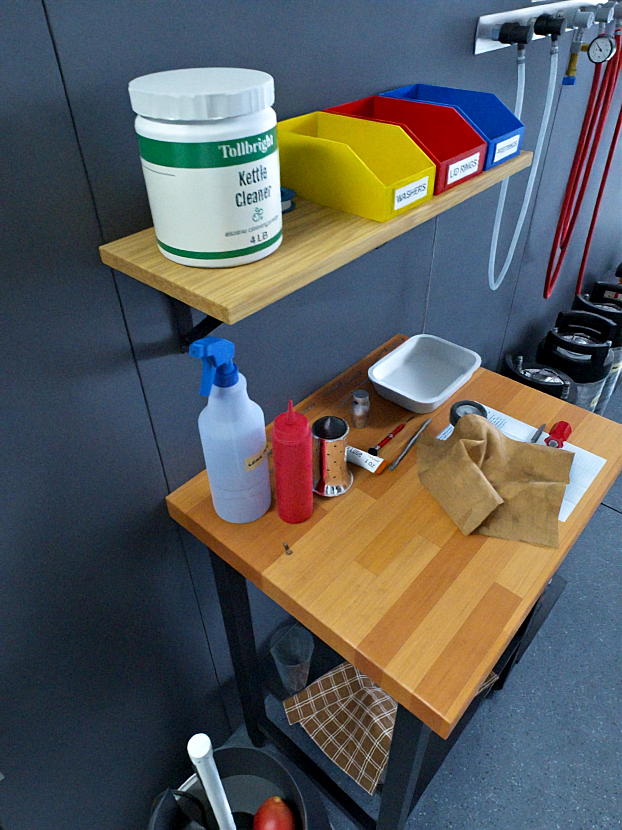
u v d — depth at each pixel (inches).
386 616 28.07
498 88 44.13
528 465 35.50
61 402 26.24
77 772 39.47
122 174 23.90
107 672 37.33
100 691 37.61
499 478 34.98
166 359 29.98
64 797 39.53
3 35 18.78
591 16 44.69
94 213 23.68
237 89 18.98
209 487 34.93
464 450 33.08
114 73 21.96
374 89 33.49
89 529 30.85
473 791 53.03
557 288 78.02
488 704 59.02
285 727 57.63
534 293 71.43
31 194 21.50
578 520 32.47
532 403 40.69
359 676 48.81
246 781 40.82
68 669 34.30
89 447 28.54
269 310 34.58
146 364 29.10
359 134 29.09
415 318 49.65
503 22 40.56
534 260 66.42
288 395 39.86
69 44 20.37
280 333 36.31
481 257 54.81
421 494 34.19
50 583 30.34
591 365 66.33
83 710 37.08
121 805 46.05
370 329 44.61
